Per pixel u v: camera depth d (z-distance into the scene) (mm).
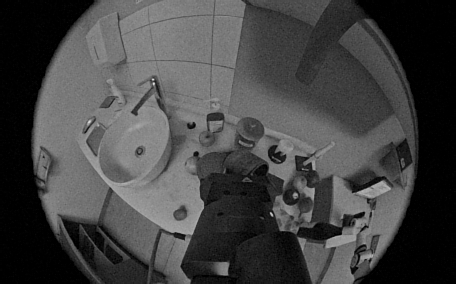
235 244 57
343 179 673
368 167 441
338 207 552
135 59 427
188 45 343
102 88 645
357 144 391
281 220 412
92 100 578
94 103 615
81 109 478
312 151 582
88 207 600
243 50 324
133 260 599
